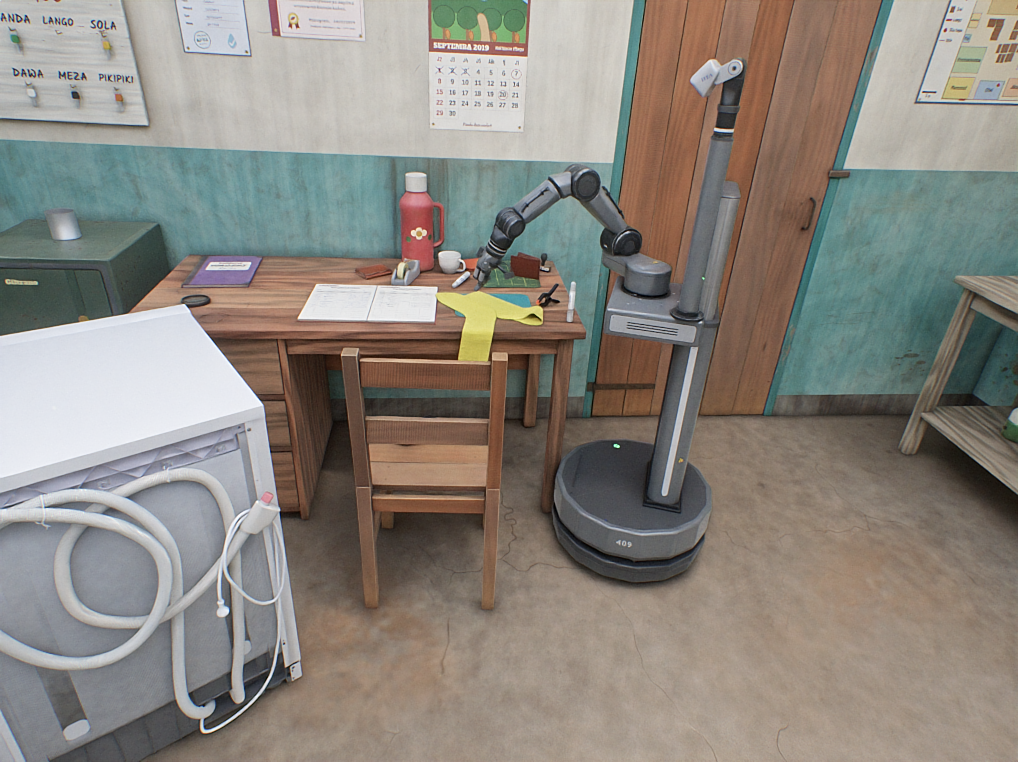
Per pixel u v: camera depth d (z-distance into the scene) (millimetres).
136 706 1493
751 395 3055
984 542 2413
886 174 2602
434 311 2101
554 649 1903
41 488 1176
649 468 2261
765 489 2619
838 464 2798
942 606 2131
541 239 2588
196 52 2167
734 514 2474
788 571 2228
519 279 2419
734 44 2315
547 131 2394
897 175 2609
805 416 3135
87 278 2074
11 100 2170
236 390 1409
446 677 1807
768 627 2015
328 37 2182
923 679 1887
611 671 1849
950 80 2452
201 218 2424
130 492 1249
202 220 2428
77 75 2152
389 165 2397
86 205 2365
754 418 3095
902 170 2601
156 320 1696
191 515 1372
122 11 2081
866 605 2116
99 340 1582
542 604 2046
